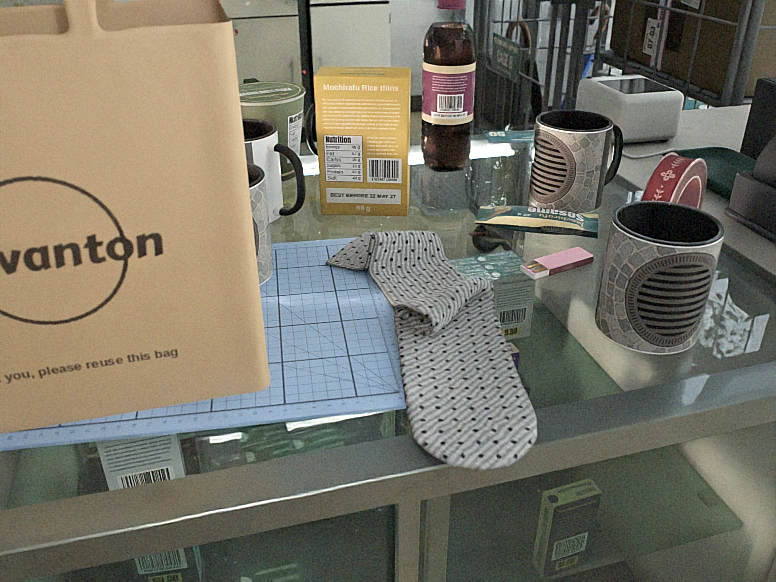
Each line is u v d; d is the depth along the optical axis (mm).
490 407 481
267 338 556
